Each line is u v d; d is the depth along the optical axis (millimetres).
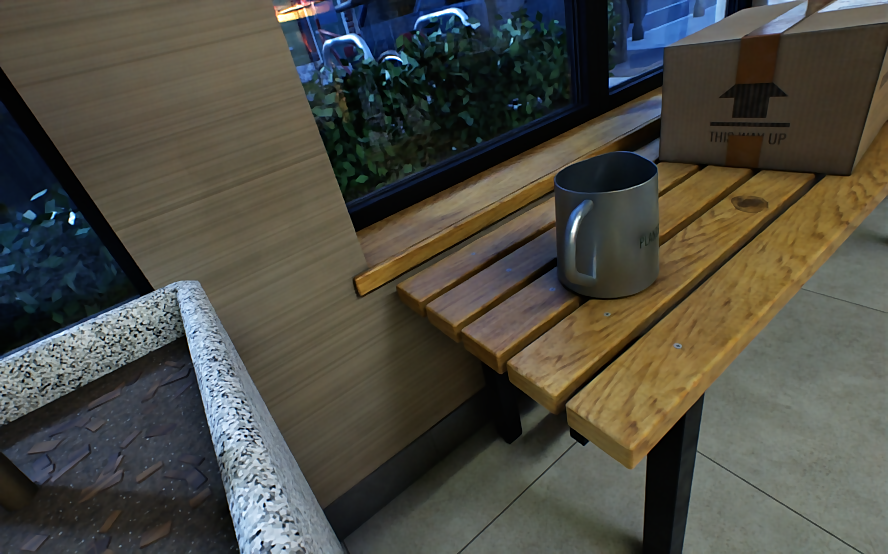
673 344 425
